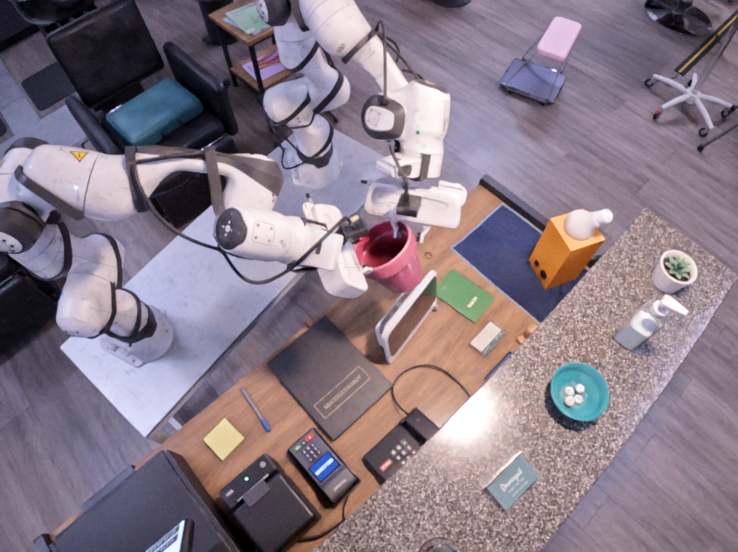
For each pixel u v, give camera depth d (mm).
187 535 829
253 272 1433
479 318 1343
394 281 1012
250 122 2843
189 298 1393
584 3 3492
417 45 3201
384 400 1231
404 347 1304
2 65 3293
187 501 1020
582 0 3515
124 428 1937
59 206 695
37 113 2977
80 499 1787
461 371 1266
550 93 2769
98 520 995
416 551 803
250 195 802
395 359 1287
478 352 1292
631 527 1699
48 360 2093
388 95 902
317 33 935
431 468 875
